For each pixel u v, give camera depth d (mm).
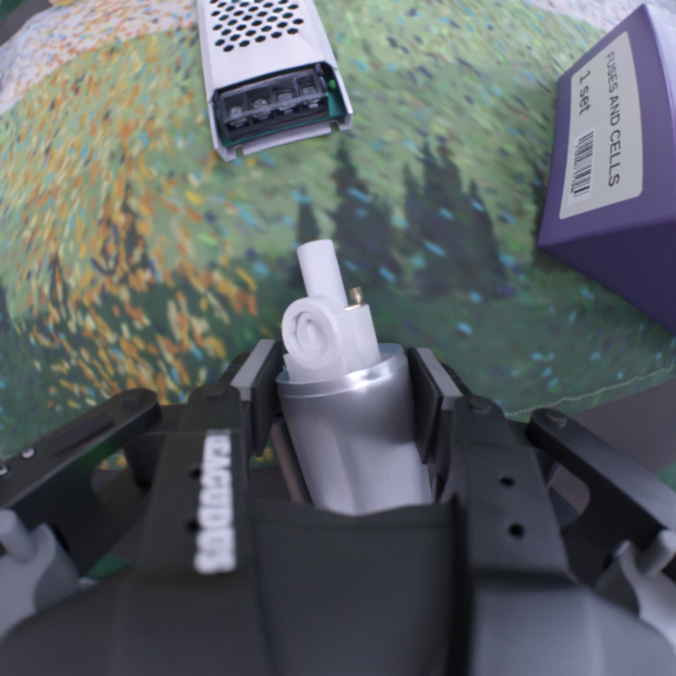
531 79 104
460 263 118
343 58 105
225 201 115
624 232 67
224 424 56
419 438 86
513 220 116
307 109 97
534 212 115
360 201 115
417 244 118
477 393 126
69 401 128
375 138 111
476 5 96
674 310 92
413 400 95
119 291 120
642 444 133
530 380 125
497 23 98
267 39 85
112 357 124
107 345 124
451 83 106
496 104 107
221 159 112
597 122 75
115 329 122
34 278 118
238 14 87
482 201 115
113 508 52
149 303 121
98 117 107
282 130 109
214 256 118
